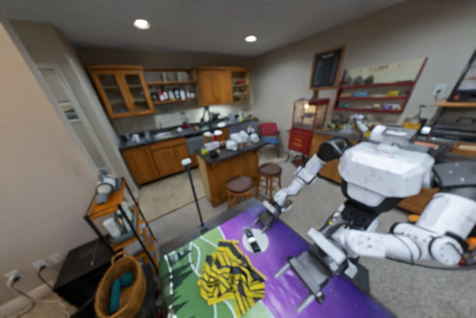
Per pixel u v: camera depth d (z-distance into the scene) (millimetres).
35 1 1162
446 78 1578
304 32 2341
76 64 1834
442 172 493
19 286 1205
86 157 1191
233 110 4024
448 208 451
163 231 1862
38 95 928
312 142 2500
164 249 911
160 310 1140
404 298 1119
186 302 666
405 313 1048
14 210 1042
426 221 473
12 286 1124
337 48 2256
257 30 2102
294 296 656
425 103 1742
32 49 1472
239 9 1527
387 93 1970
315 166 909
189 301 669
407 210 1811
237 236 952
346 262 407
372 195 645
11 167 967
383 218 1778
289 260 441
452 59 1516
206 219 1985
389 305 1091
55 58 1569
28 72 878
